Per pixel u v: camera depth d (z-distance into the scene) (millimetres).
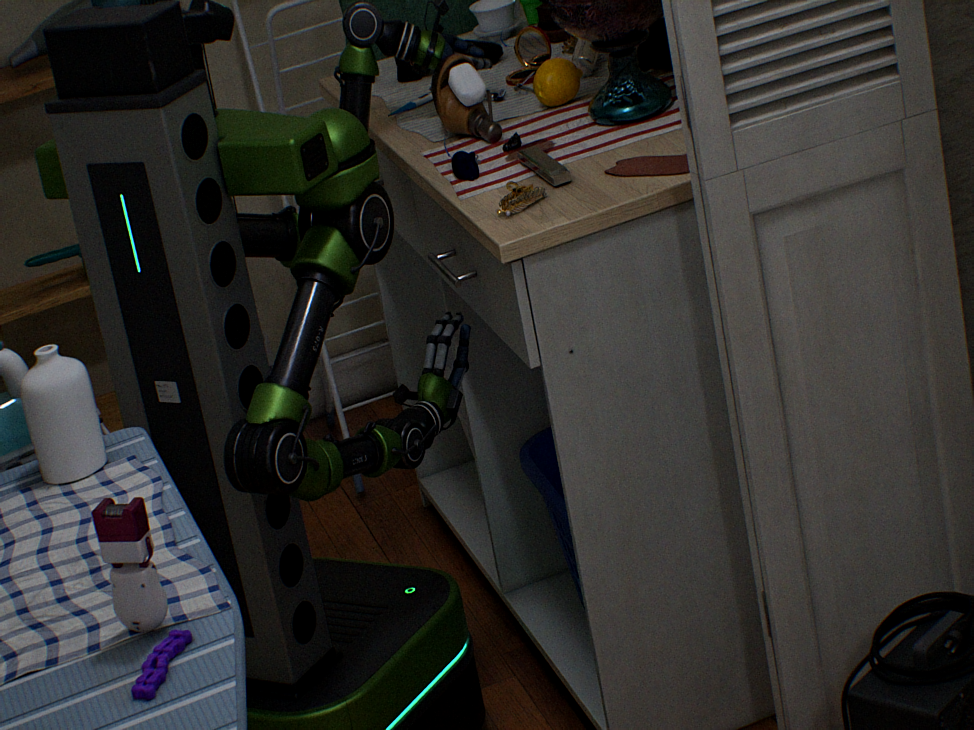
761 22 3374
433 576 4098
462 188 3892
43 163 3849
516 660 4342
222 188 3645
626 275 3688
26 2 5191
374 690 3811
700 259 3719
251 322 3711
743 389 3517
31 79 5026
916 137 3472
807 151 3440
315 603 3863
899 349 3559
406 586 4088
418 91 4495
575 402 3715
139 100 3539
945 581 3691
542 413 4378
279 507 3779
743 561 3877
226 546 3785
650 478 3788
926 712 3270
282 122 3637
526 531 4428
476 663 4367
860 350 3545
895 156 3473
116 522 2555
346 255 3674
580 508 3763
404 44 4172
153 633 2607
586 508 3766
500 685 4273
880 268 3517
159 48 3538
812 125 3431
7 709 2522
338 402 5155
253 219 4109
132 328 3724
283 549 3789
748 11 3377
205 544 2793
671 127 3928
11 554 2888
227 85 5375
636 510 3794
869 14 3421
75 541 2880
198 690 2463
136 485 2993
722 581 3874
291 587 3808
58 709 2496
